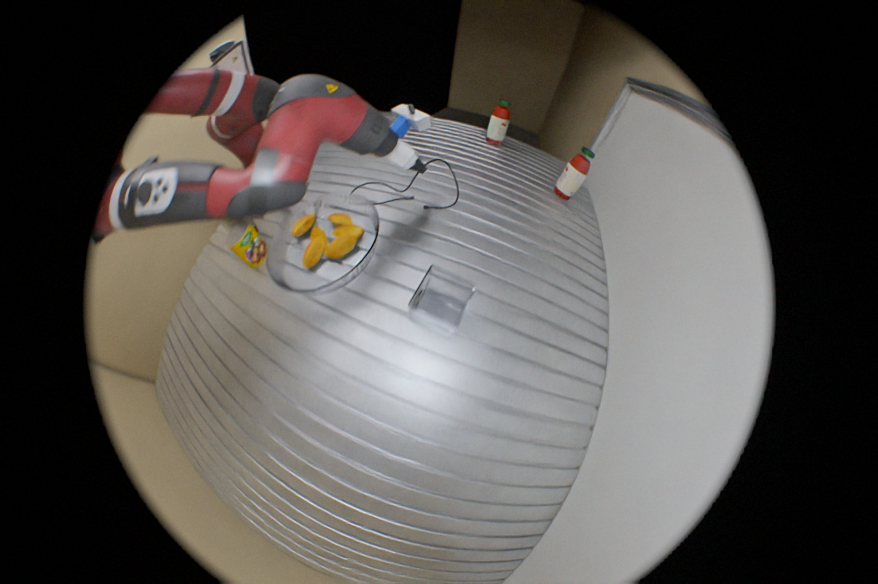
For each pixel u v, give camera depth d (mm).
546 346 370
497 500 246
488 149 614
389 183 491
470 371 347
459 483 261
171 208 70
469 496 251
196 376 262
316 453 261
